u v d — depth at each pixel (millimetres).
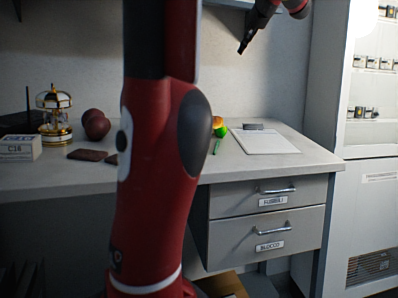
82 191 826
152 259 582
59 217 1383
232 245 1077
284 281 1999
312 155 1225
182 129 591
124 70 556
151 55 545
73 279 1456
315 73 1688
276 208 1126
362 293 1844
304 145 1332
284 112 1771
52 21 1242
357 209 1697
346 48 1468
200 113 617
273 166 1074
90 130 1076
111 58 1354
